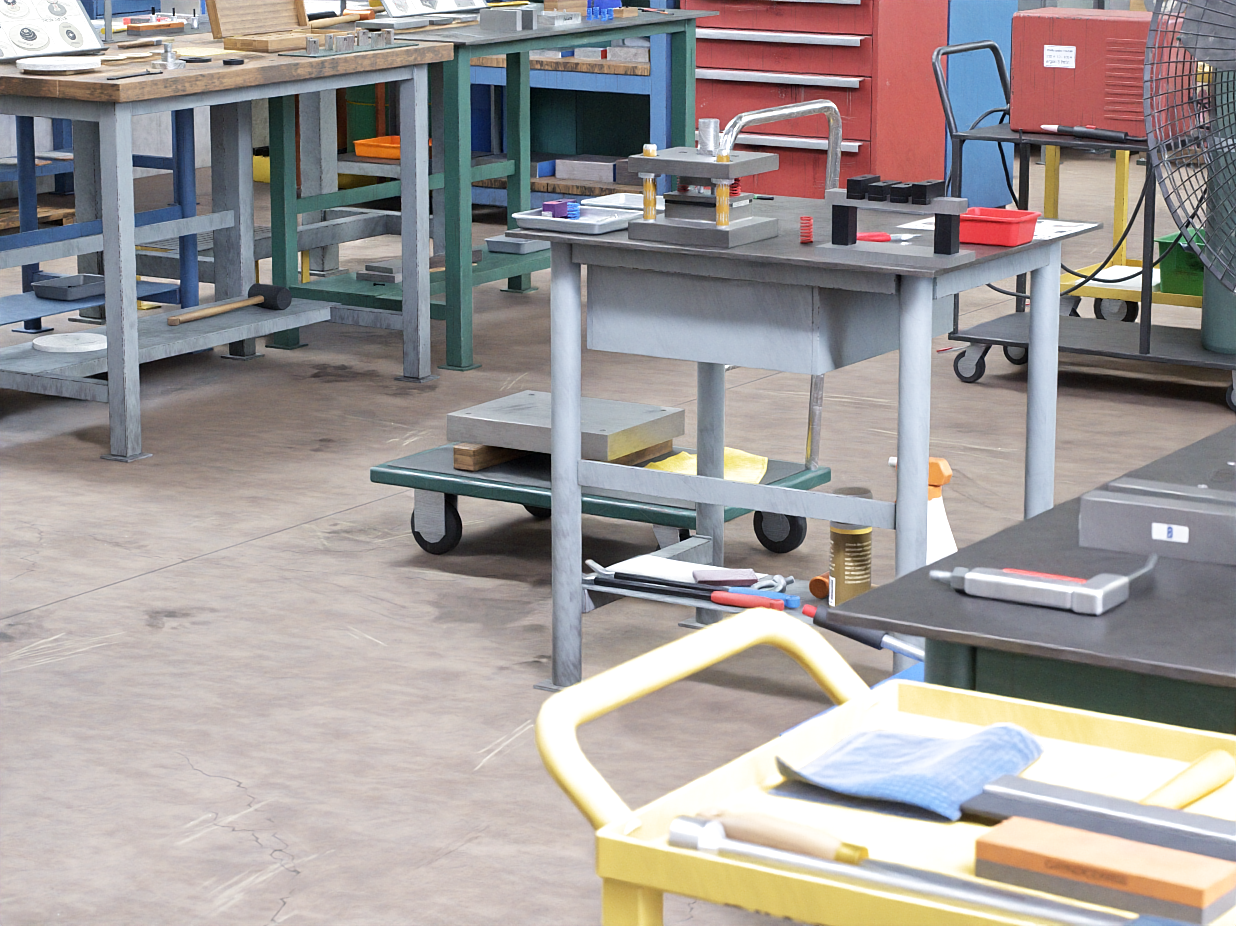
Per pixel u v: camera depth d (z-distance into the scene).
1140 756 2.095
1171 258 7.881
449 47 7.479
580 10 8.334
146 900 4.099
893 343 4.924
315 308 7.685
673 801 1.943
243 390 7.510
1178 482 2.689
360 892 4.130
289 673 5.139
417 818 4.424
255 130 11.963
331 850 4.291
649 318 4.871
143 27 7.710
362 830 4.373
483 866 4.229
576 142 10.591
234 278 7.876
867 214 5.067
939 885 1.799
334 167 9.224
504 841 4.329
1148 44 4.933
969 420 7.166
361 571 5.800
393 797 4.515
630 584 5.016
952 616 2.259
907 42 9.522
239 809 4.461
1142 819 1.923
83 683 5.081
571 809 4.463
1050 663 2.237
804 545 5.999
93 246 7.410
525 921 4.026
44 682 5.086
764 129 9.630
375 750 4.733
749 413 7.242
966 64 9.892
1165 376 7.695
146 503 6.341
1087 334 7.558
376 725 4.858
